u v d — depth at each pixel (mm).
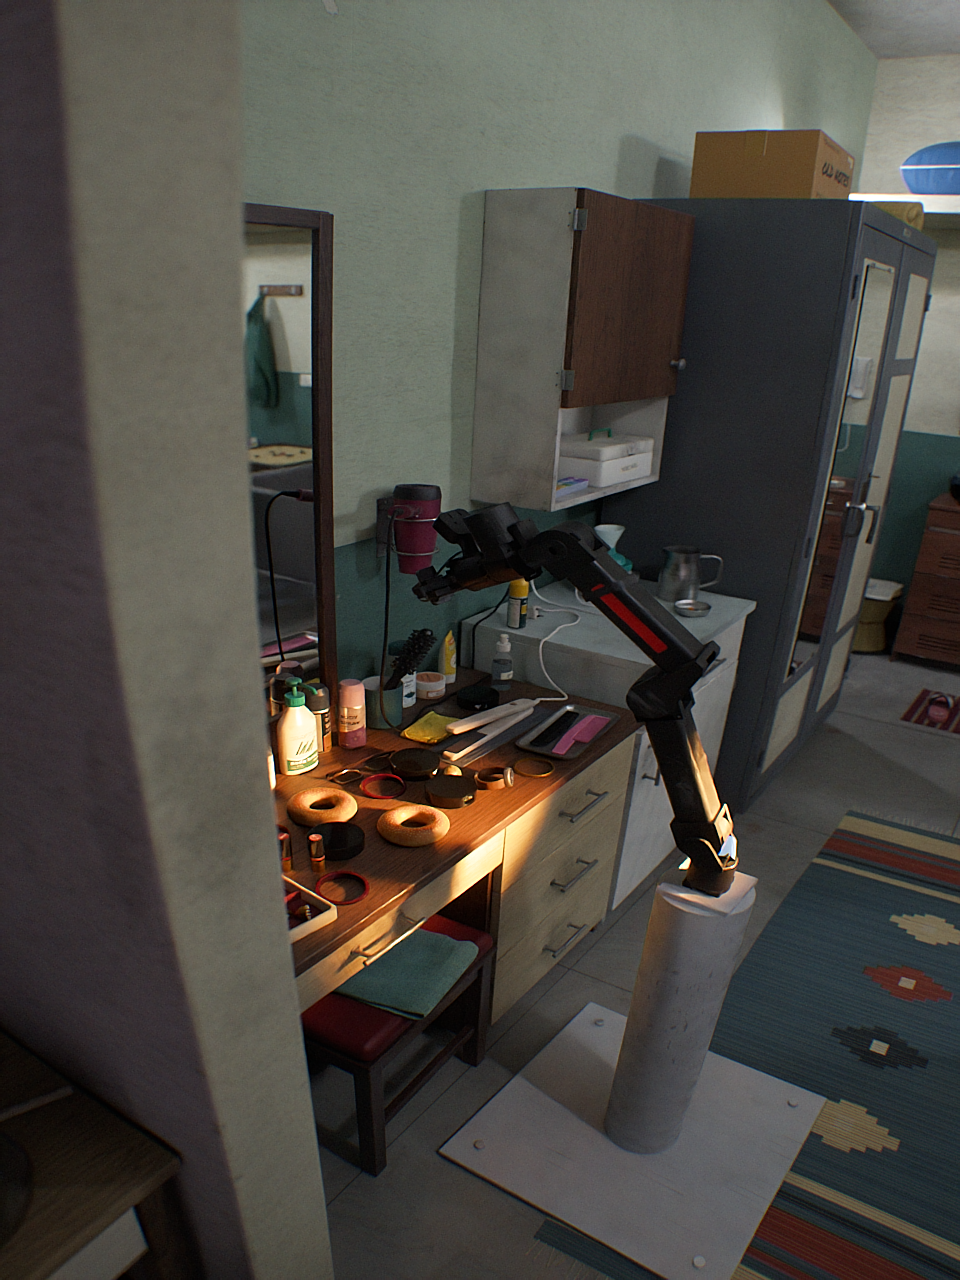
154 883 612
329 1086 1619
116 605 516
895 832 2550
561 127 1766
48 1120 846
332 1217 1350
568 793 1652
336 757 1605
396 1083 1636
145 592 530
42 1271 703
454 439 1813
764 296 1971
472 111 1538
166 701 568
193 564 553
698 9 2059
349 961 1207
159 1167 804
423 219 1534
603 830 1871
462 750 1614
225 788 635
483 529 1139
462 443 1839
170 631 554
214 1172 803
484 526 1137
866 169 3468
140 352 475
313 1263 982
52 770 630
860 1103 1601
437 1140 1509
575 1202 1381
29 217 432
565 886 1710
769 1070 1685
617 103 1903
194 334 500
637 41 1888
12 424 501
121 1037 777
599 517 2442
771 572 2208
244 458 561
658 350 1969
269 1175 839
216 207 481
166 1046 728
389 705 1697
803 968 1984
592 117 1843
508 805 1473
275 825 695
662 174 2164
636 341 1873
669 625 1113
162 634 550
